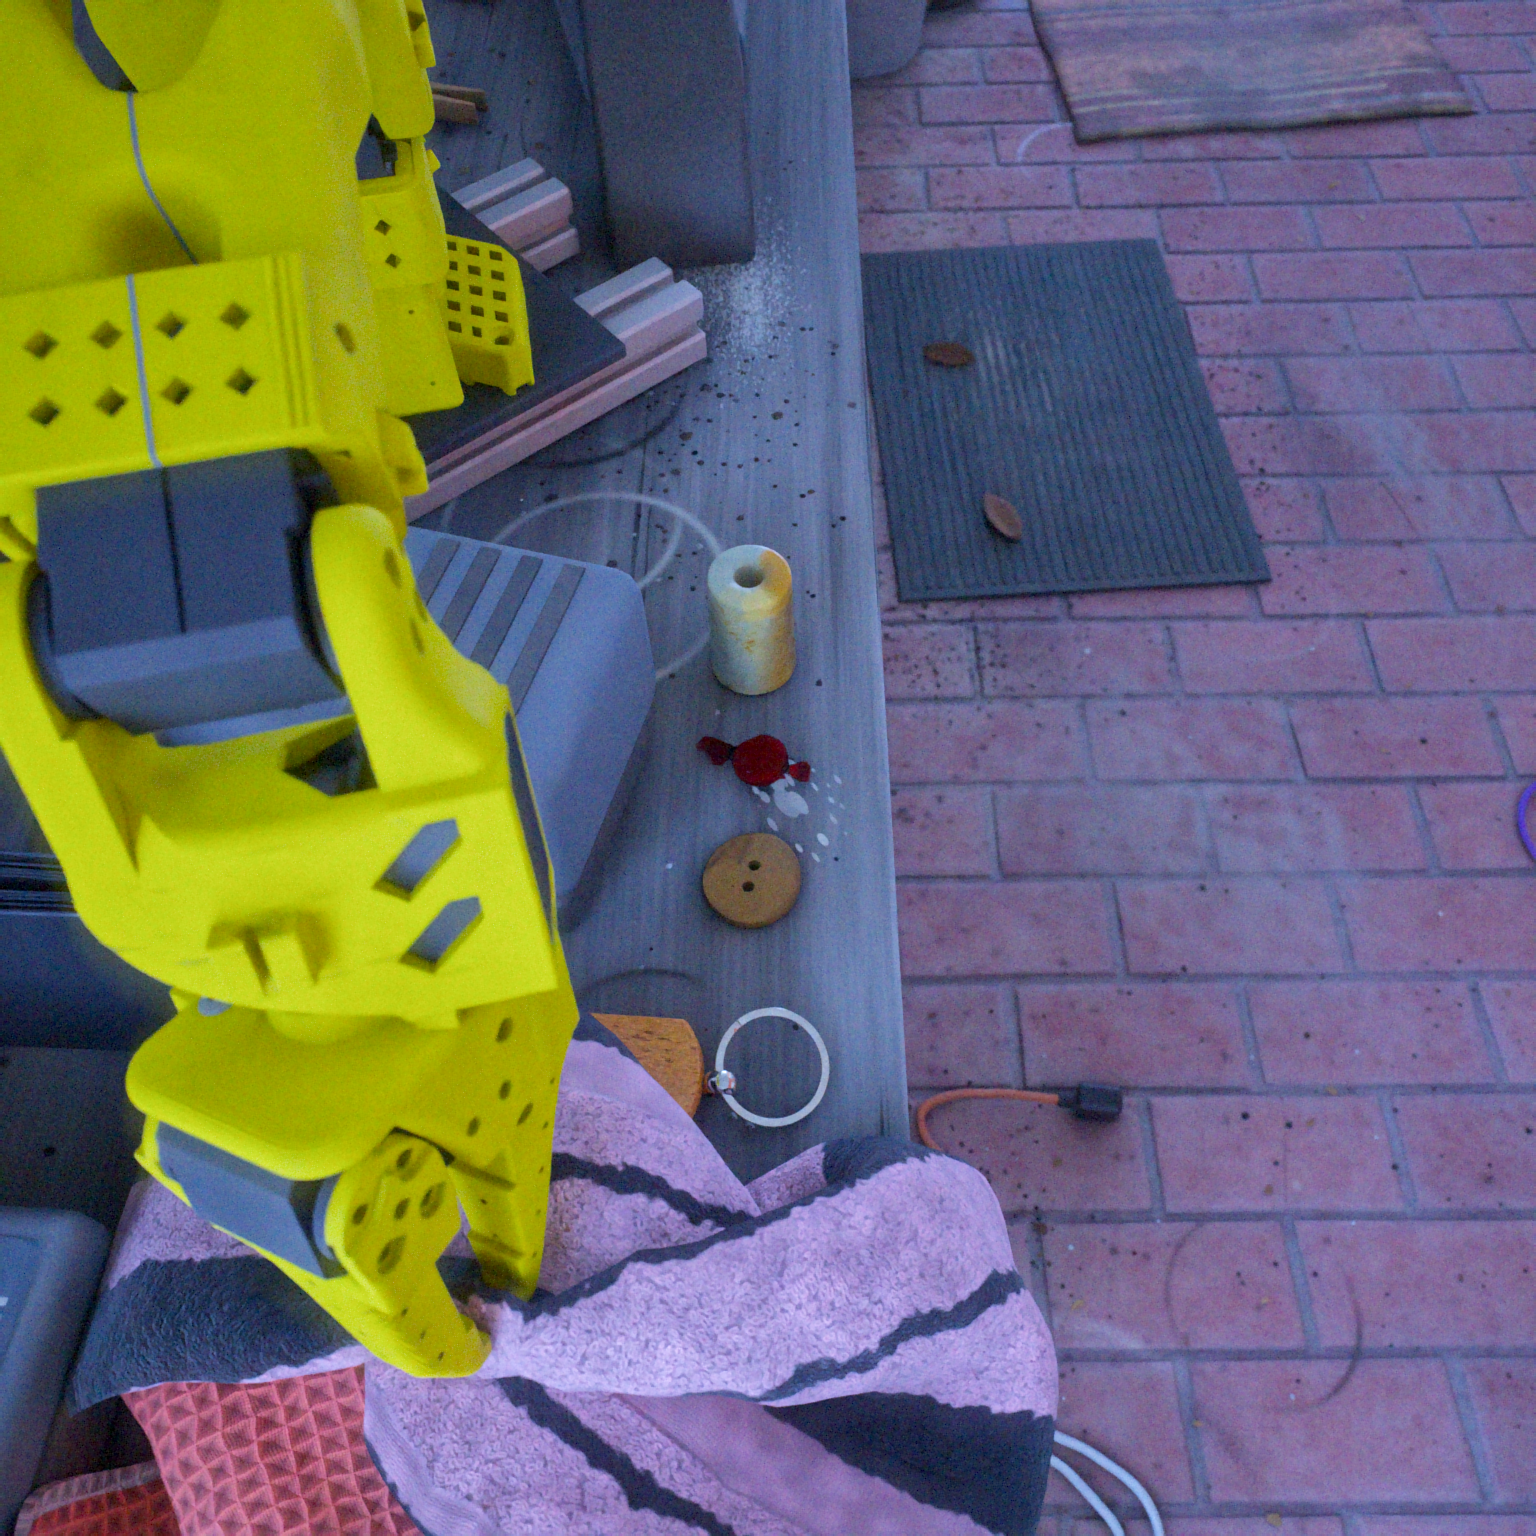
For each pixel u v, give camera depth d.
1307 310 1.732
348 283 0.183
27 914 0.286
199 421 0.167
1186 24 2.113
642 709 0.375
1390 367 1.669
